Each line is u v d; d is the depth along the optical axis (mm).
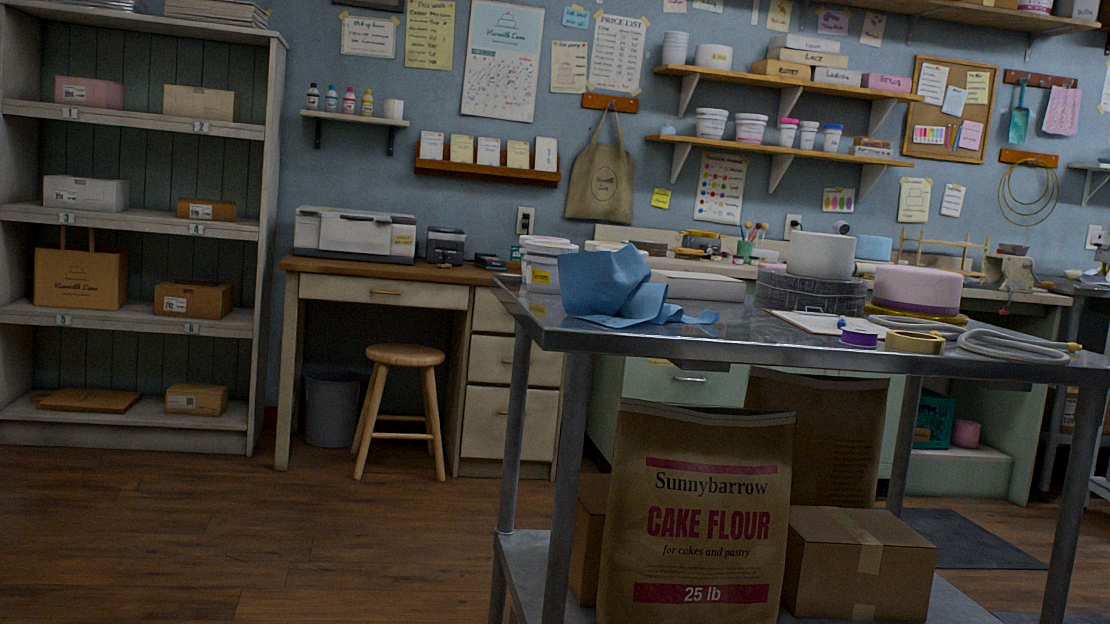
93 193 3410
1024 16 4014
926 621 2083
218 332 3505
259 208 3836
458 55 3913
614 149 4056
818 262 2226
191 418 3597
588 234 4125
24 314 3377
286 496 3228
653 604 1794
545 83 3994
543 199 4067
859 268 3659
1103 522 3868
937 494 3995
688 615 1811
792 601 2049
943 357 1730
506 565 2172
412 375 4082
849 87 4004
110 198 3424
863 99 4256
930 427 4023
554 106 4015
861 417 2311
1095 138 4491
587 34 3994
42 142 3657
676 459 1789
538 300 1923
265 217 3472
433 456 3835
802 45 3965
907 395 2485
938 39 4276
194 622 2323
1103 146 4505
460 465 3616
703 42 4087
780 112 4172
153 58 3681
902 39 4245
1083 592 3098
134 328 3450
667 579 1794
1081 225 4549
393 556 2828
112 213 3413
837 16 4174
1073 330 3955
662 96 4091
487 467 3636
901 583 2054
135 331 3823
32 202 3534
